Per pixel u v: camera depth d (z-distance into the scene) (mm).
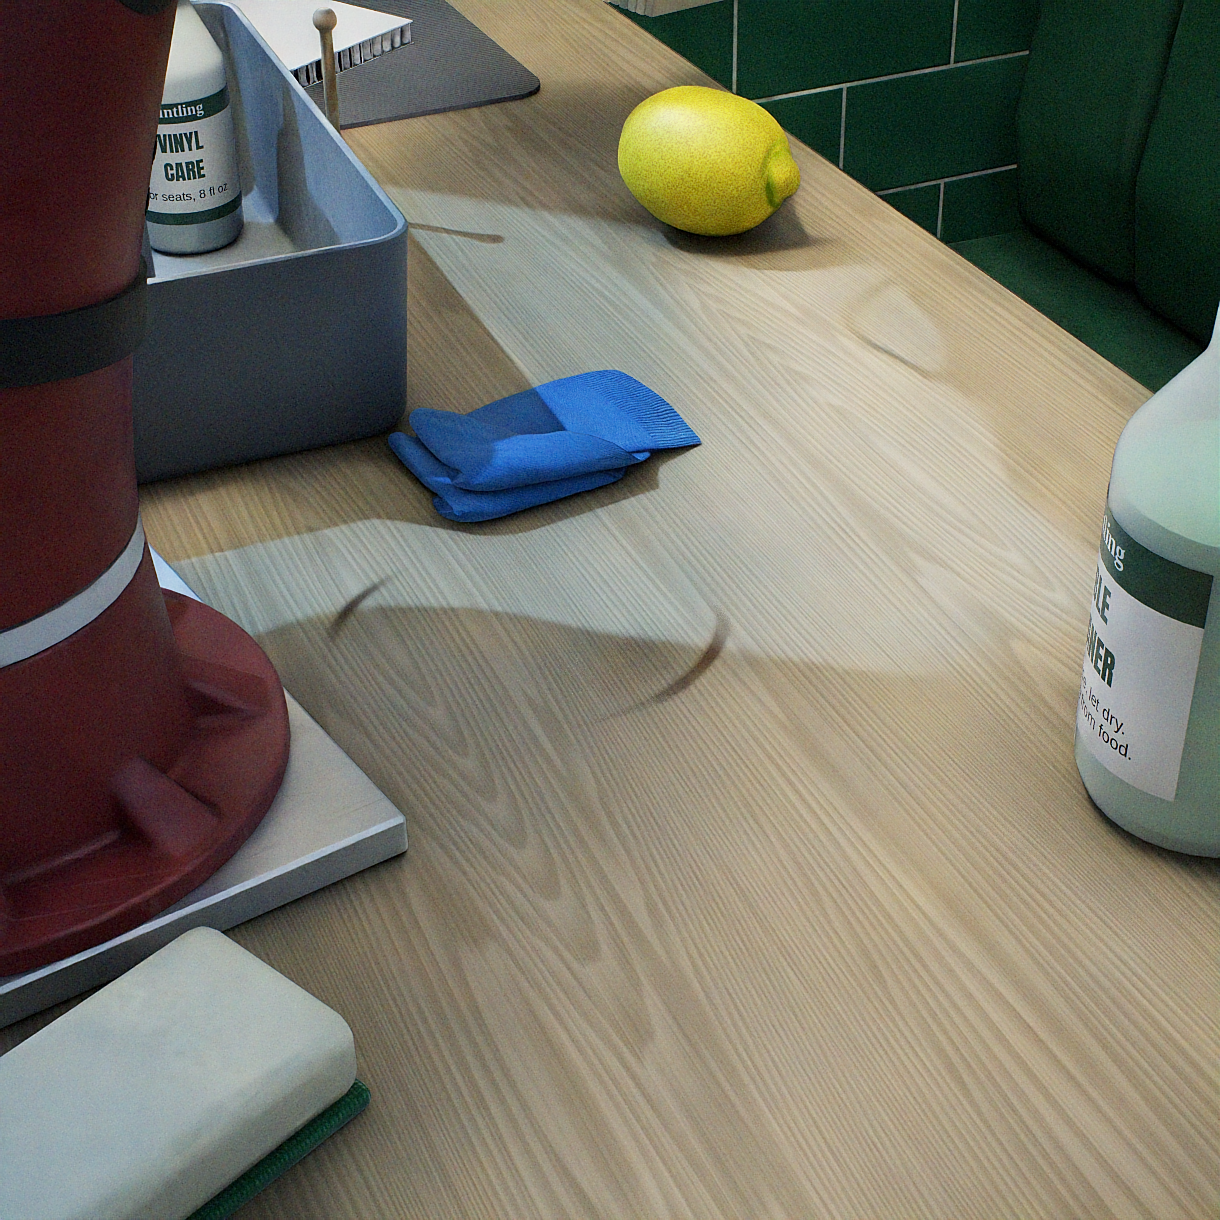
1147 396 913
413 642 767
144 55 545
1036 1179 554
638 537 824
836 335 967
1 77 517
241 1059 549
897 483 855
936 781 694
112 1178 517
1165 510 612
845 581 795
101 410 583
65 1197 512
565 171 1138
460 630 773
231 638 727
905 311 987
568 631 771
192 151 1013
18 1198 512
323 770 680
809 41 1627
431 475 849
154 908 621
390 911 646
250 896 638
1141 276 1618
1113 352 1578
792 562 807
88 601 608
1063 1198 549
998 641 760
